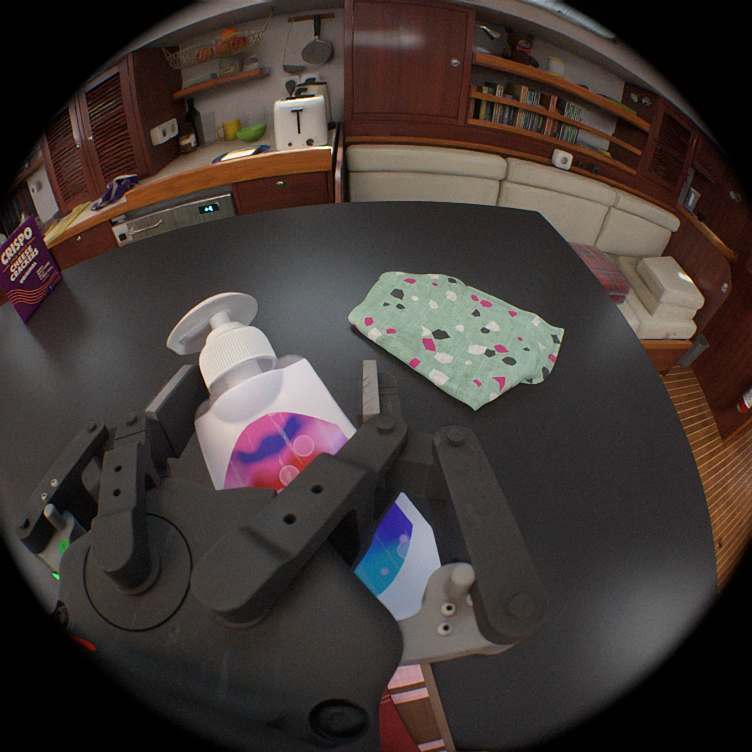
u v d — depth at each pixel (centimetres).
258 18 60.5
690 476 24.9
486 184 109.7
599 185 103.5
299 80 91.1
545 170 101.2
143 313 39.3
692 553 18.8
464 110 90.2
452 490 6.7
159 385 32.0
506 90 94.5
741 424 97.4
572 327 39.0
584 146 107.1
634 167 99.2
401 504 10.6
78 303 42.0
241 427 11.1
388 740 11.7
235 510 6.2
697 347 132.3
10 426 25.2
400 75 78.5
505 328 37.8
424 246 48.2
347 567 5.4
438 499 8.7
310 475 6.5
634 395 32.5
